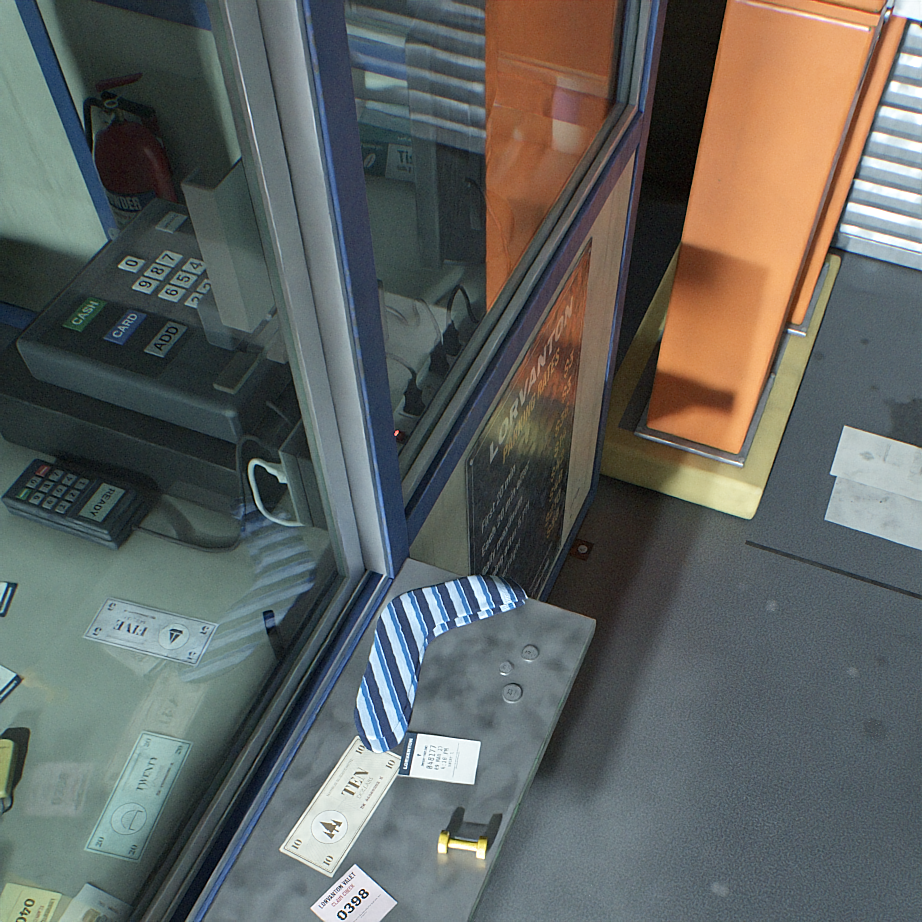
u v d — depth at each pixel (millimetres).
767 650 2277
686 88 2890
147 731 1104
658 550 2414
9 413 1246
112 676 1139
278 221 726
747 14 1593
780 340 2640
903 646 2298
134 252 1262
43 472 1240
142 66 1877
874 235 2975
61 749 1089
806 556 2423
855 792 2102
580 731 2150
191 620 1181
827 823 2063
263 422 1207
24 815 1048
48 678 1134
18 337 1266
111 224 2254
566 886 1971
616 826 2040
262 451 1188
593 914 1944
